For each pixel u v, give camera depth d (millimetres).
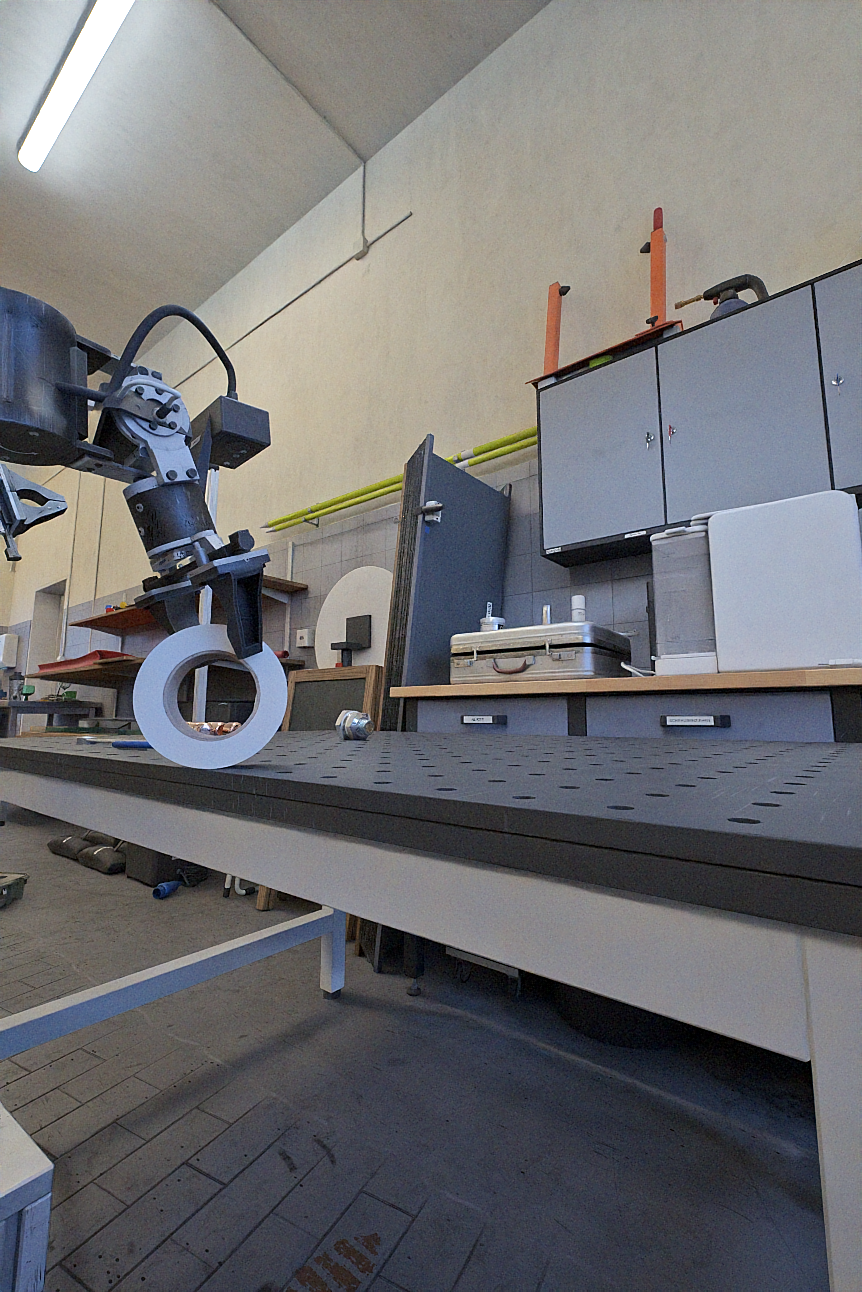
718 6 1882
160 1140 995
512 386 2244
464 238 2498
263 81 2631
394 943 1699
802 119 1681
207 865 428
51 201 3247
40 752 656
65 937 1905
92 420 412
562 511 1818
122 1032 1334
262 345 3474
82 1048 1270
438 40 2471
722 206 1801
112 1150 973
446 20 2399
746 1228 826
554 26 2310
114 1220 838
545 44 2330
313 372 3105
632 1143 990
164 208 3291
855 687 983
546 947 250
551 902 251
